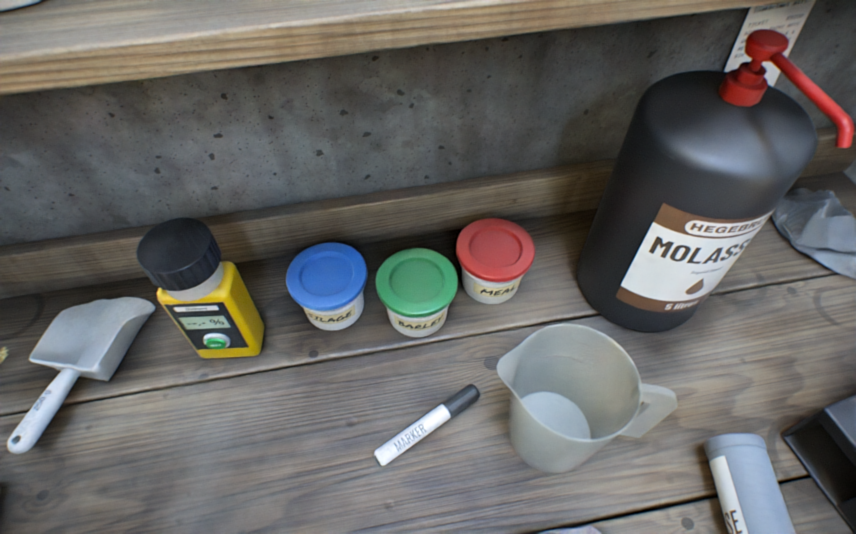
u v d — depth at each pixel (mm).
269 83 549
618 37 580
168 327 667
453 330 654
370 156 651
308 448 568
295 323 666
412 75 572
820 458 544
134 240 659
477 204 721
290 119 588
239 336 591
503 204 730
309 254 640
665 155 463
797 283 686
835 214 706
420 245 741
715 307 667
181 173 620
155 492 544
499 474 547
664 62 618
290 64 537
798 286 683
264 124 587
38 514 533
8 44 276
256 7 294
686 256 523
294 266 629
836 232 700
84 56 277
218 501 537
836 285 683
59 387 573
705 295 594
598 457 555
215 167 622
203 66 293
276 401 602
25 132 544
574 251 728
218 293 529
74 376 590
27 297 701
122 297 697
